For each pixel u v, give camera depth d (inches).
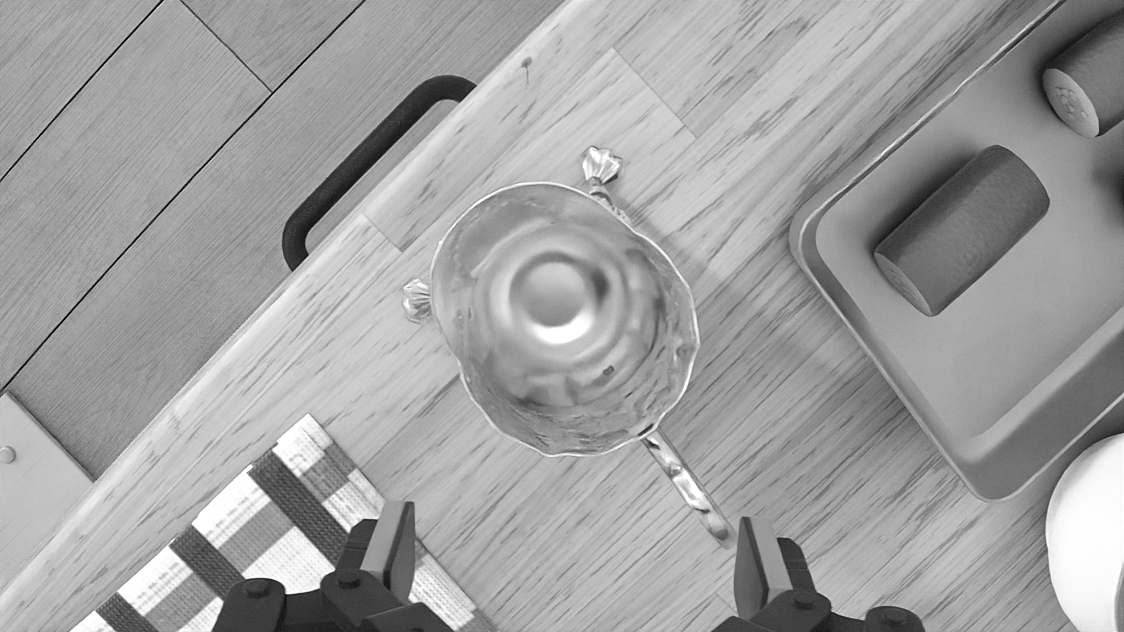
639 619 16.80
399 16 46.12
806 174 15.70
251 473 15.54
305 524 15.76
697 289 15.86
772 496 16.63
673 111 15.31
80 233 46.36
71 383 47.60
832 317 16.17
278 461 15.54
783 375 16.26
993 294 16.31
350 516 15.81
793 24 15.25
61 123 45.34
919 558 17.15
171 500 15.62
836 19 15.30
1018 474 15.97
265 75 45.98
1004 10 15.54
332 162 47.03
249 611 8.54
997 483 16.10
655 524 16.51
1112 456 15.68
